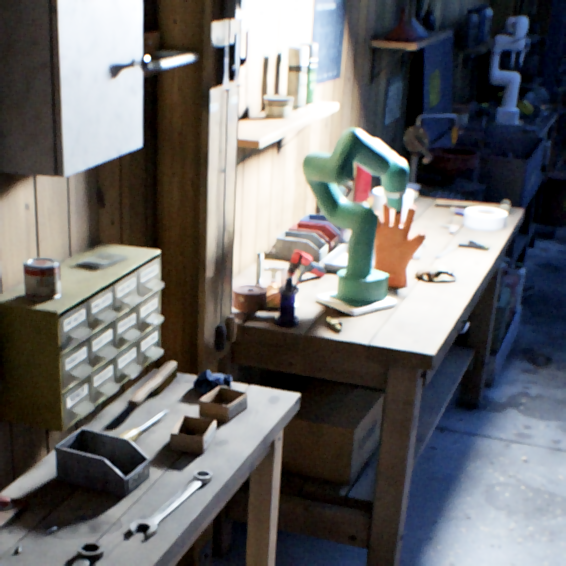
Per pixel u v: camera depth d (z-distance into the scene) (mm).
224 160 2776
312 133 4047
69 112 2067
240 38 2699
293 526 3494
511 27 6121
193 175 2797
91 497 2123
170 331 3028
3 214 2209
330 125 4246
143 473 2165
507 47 6068
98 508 2084
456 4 6108
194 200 2827
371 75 4676
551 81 6863
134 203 2763
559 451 4391
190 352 3032
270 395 2580
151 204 2856
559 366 5229
